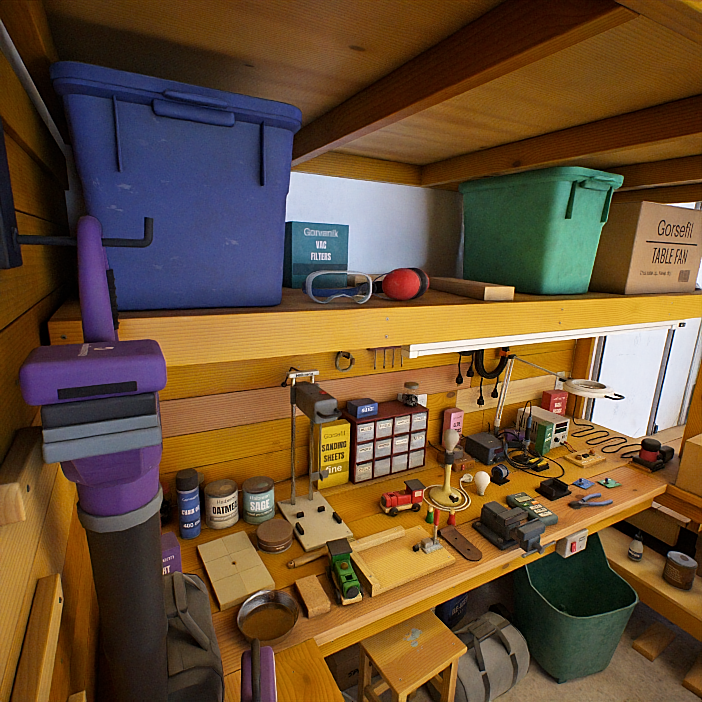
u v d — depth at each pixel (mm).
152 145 700
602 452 2052
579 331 1271
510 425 2322
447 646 1514
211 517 1400
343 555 1197
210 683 783
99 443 372
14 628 400
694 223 1571
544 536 1423
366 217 1647
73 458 366
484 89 884
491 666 1700
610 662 1961
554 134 1163
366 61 771
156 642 632
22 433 468
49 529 589
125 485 538
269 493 1433
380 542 1333
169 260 763
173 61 797
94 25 674
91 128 656
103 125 662
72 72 612
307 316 839
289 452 1700
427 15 616
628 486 1753
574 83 839
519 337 1150
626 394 2861
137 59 793
